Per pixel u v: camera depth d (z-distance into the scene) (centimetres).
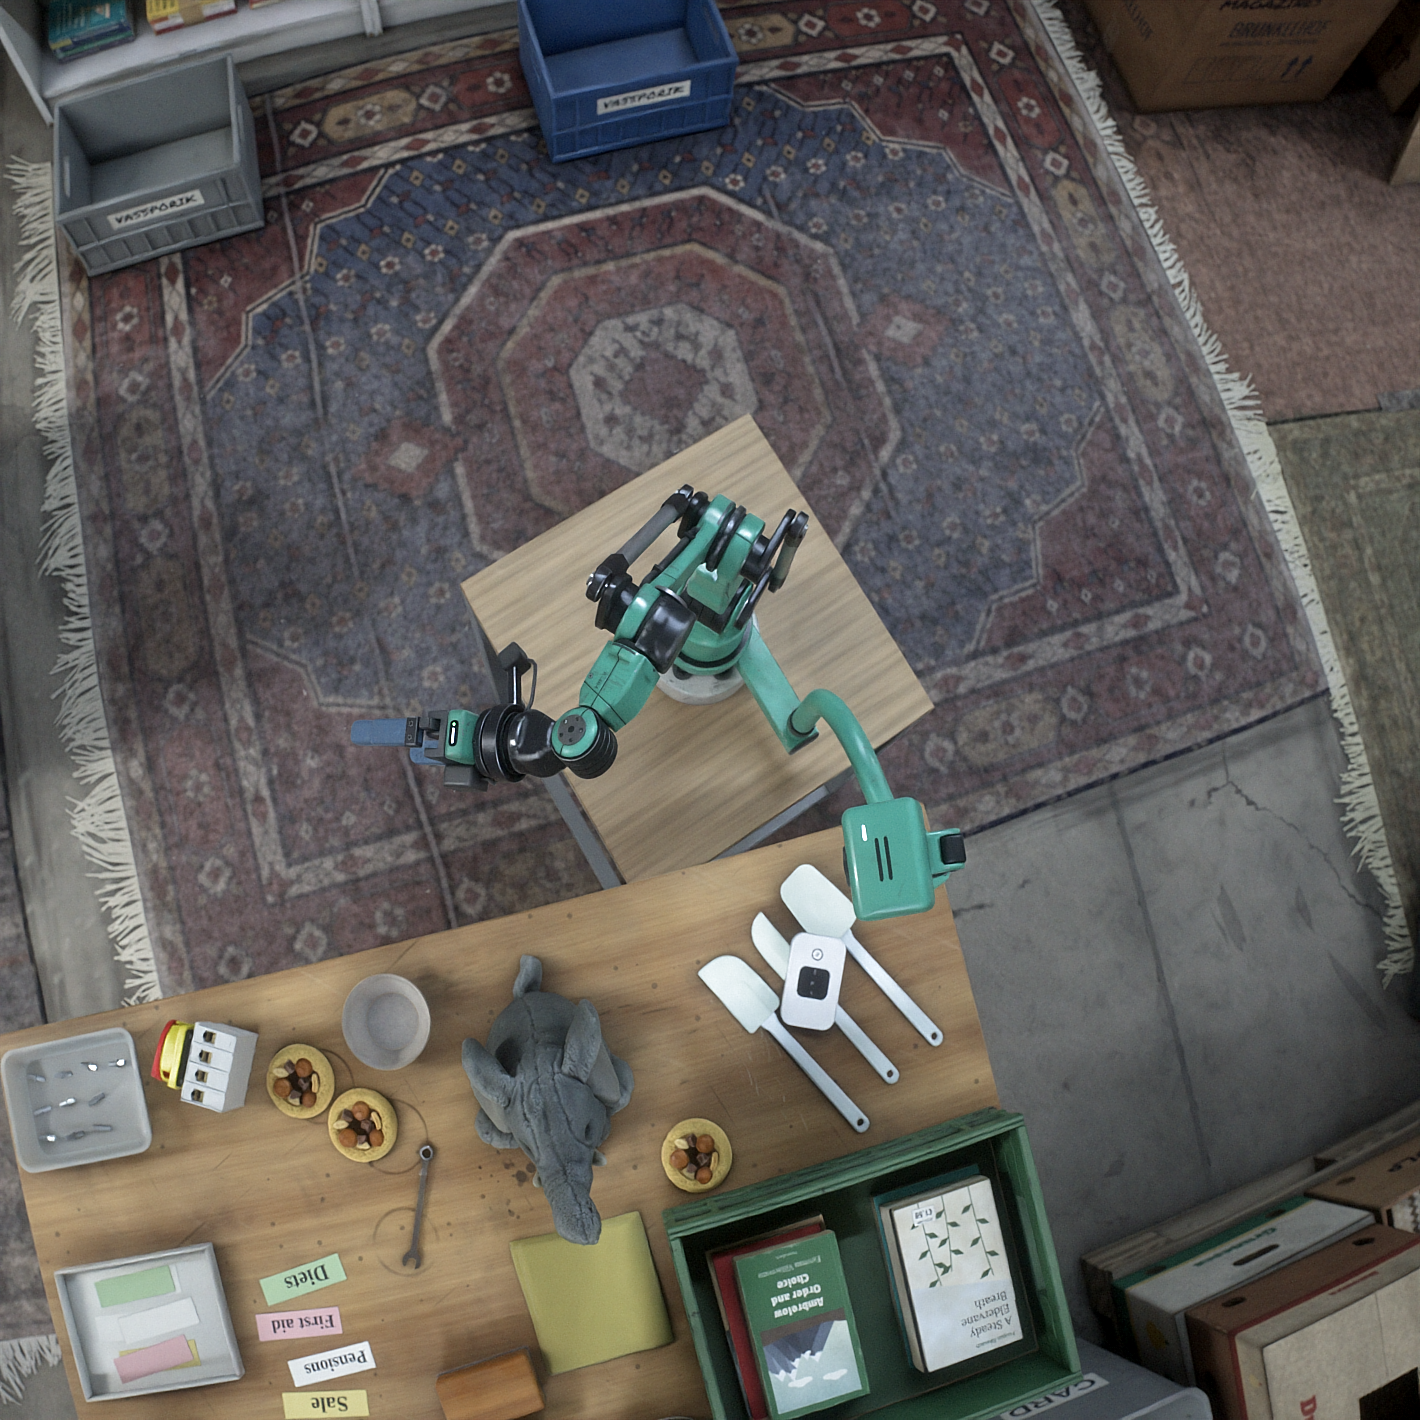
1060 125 255.9
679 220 241.0
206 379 225.2
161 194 211.9
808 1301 119.2
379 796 210.1
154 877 203.3
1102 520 233.5
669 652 89.7
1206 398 242.1
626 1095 124.8
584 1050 111.6
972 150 251.7
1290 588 234.1
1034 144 253.8
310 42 244.7
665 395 231.6
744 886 136.3
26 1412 179.0
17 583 213.3
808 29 256.1
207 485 220.3
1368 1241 165.6
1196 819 221.6
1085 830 219.3
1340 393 246.6
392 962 131.2
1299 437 242.3
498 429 227.3
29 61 221.0
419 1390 120.5
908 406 235.4
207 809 206.9
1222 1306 158.0
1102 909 216.2
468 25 249.7
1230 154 259.4
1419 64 252.9
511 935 132.9
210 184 215.3
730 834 143.8
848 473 231.0
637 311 235.4
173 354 225.9
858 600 151.6
